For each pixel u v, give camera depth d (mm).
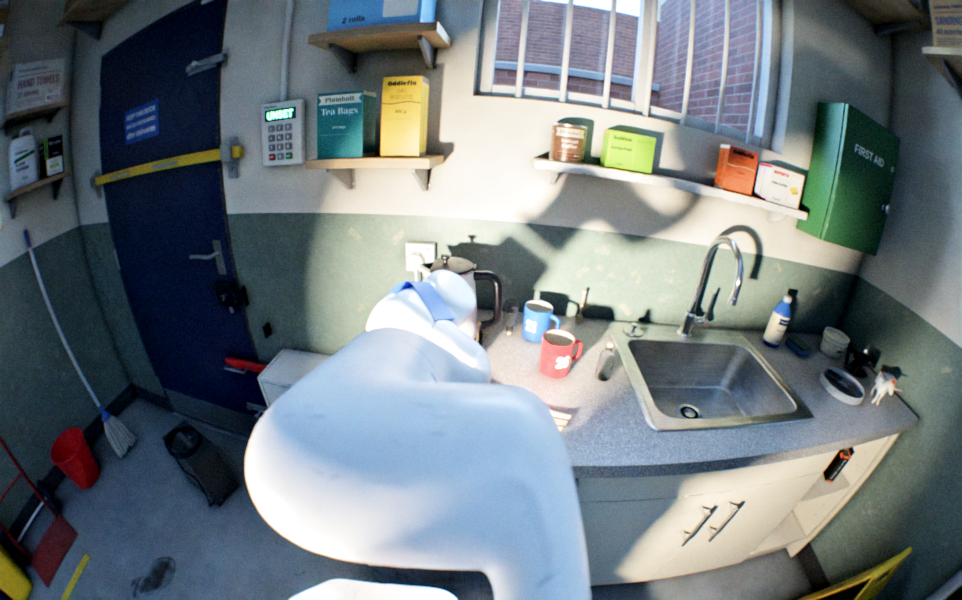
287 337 1227
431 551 107
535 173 968
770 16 748
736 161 838
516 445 120
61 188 801
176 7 640
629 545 839
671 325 1152
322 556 1077
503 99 881
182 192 970
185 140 885
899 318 812
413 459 112
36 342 700
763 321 1154
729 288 1101
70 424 890
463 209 1017
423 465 111
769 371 913
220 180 961
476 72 890
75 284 1003
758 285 1092
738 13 1673
